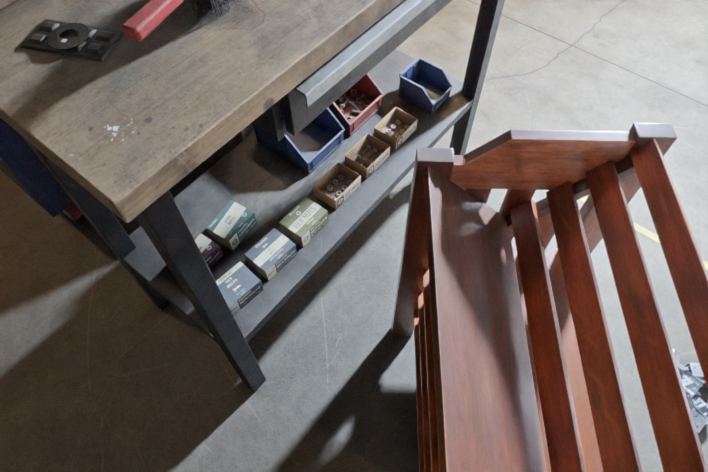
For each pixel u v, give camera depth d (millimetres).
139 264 1202
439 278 703
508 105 1890
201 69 668
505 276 828
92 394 1338
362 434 1280
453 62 2019
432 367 976
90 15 735
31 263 1552
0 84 659
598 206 763
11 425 1296
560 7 2208
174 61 678
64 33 706
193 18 727
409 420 1297
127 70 670
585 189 805
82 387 1348
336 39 720
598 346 684
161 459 1252
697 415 1250
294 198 1300
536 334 763
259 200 1298
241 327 1116
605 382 659
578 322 719
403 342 1407
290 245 1173
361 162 1358
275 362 1381
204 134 610
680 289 631
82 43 692
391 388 1341
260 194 1308
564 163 786
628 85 1943
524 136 747
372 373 1362
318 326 1435
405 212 1638
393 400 1324
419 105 1457
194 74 663
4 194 1695
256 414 1308
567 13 2185
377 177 1333
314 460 1249
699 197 1659
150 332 1430
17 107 636
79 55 683
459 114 1458
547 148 759
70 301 1483
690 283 624
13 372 1371
